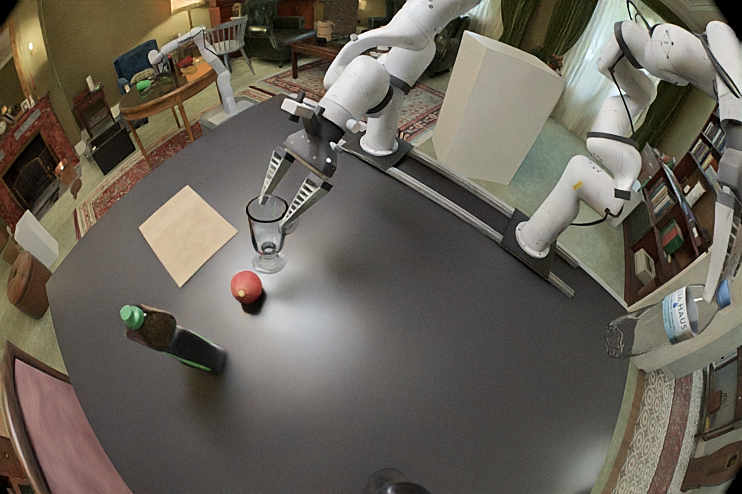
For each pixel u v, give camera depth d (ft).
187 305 1.760
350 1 11.053
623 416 3.425
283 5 9.673
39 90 2.660
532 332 1.925
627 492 2.246
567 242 5.823
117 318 1.582
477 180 6.507
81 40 3.472
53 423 0.741
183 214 2.170
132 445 1.103
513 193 6.459
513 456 1.396
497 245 2.351
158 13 5.834
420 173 2.735
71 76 4.166
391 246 2.219
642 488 2.124
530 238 2.179
